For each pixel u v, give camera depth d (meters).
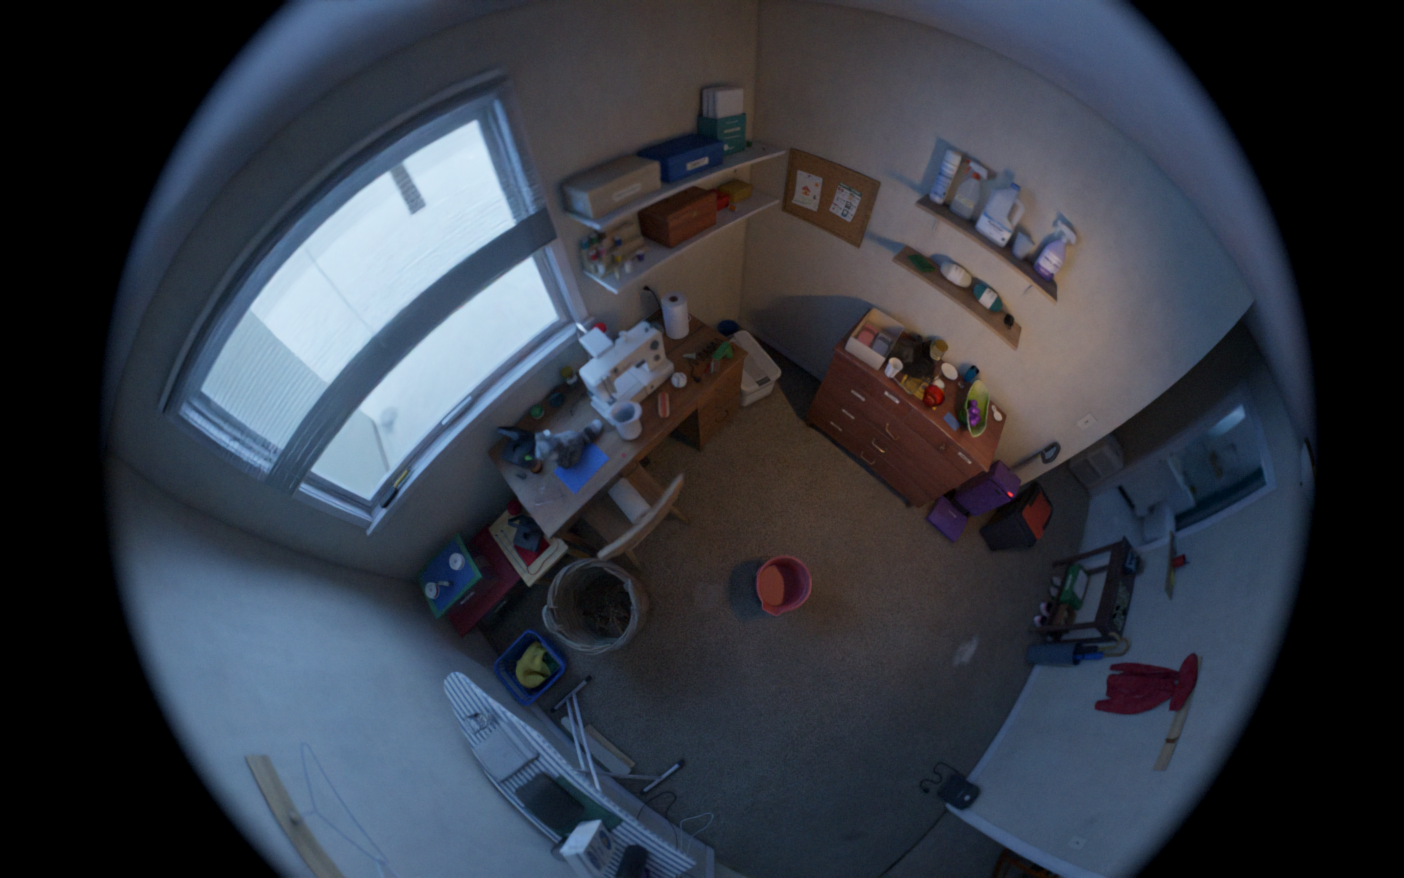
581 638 1.579
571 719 1.450
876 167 1.145
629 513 1.604
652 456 2.324
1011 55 0.314
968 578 1.899
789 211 1.664
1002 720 1.389
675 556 2.044
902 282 1.513
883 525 2.096
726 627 1.860
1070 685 1.072
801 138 1.262
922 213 1.163
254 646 0.285
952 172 0.877
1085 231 0.623
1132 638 0.791
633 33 0.632
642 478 1.784
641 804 1.320
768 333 2.635
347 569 1.038
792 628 1.847
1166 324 0.477
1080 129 0.360
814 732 1.552
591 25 0.528
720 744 1.543
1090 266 0.690
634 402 1.445
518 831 0.636
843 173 1.275
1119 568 1.089
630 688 1.696
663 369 1.615
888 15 0.500
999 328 1.125
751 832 1.236
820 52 0.816
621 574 1.596
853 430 2.003
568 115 0.780
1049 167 0.579
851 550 2.036
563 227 1.123
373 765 0.421
